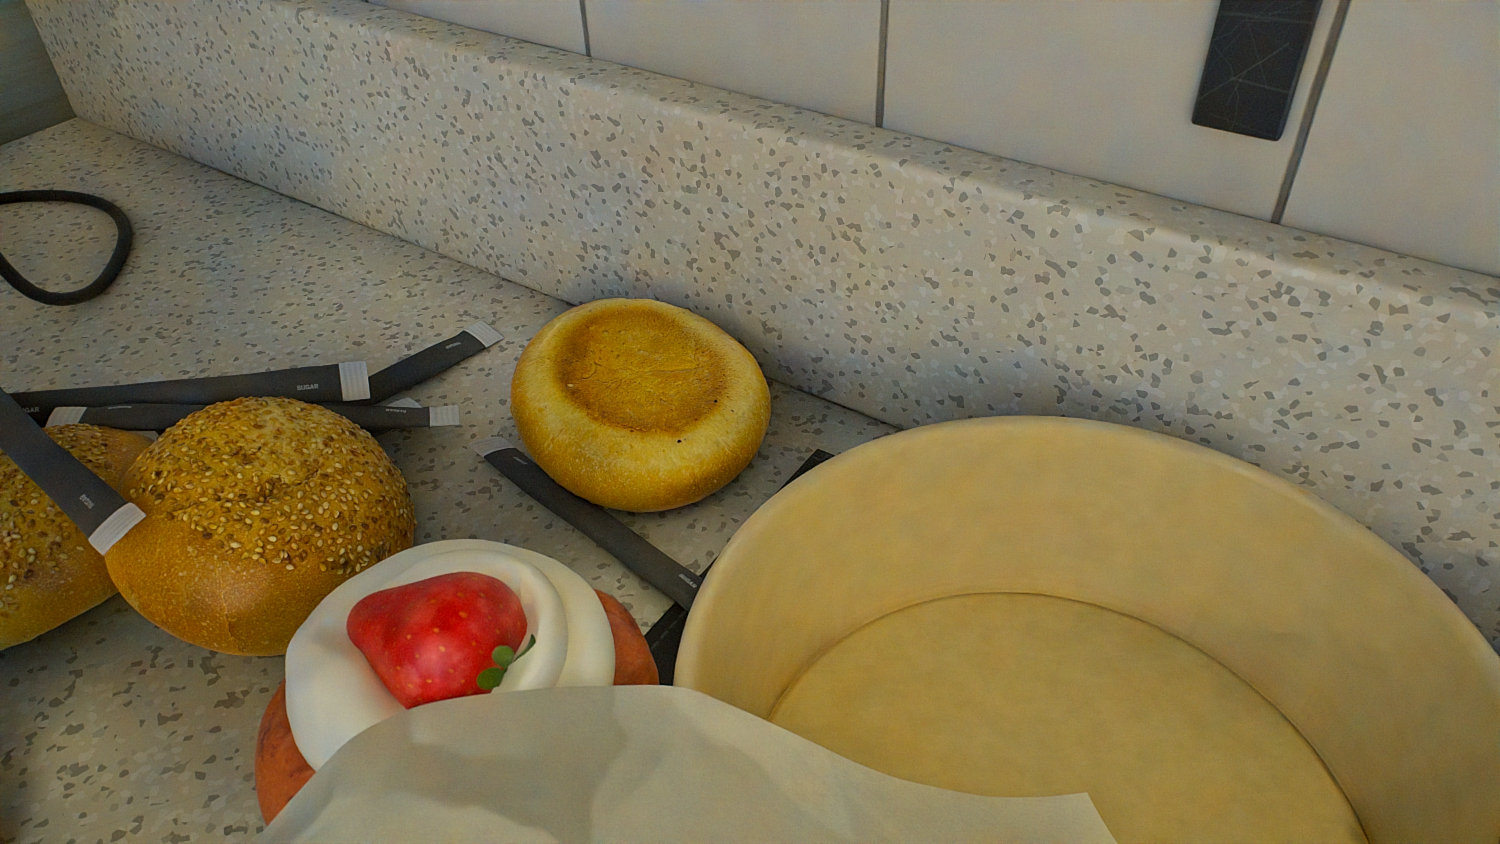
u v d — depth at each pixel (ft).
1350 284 0.777
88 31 1.599
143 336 1.276
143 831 0.778
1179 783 0.754
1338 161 0.796
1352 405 0.823
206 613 0.818
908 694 0.817
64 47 1.669
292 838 0.509
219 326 1.289
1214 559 0.807
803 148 0.981
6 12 1.705
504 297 1.326
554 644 0.619
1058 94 0.888
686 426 0.954
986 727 0.793
